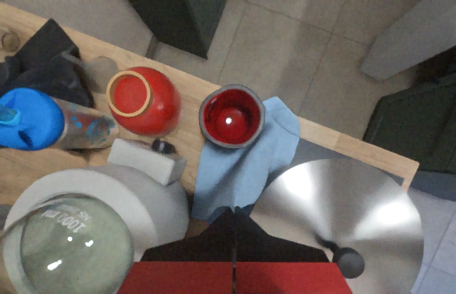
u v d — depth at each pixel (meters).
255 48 1.207
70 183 0.201
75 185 0.201
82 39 0.347
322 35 1.183
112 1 0.829
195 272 0.063
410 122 0.870
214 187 0.328
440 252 1.201
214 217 0.285
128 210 0.200
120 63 0.345
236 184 0.147
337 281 0.060
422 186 1.038
